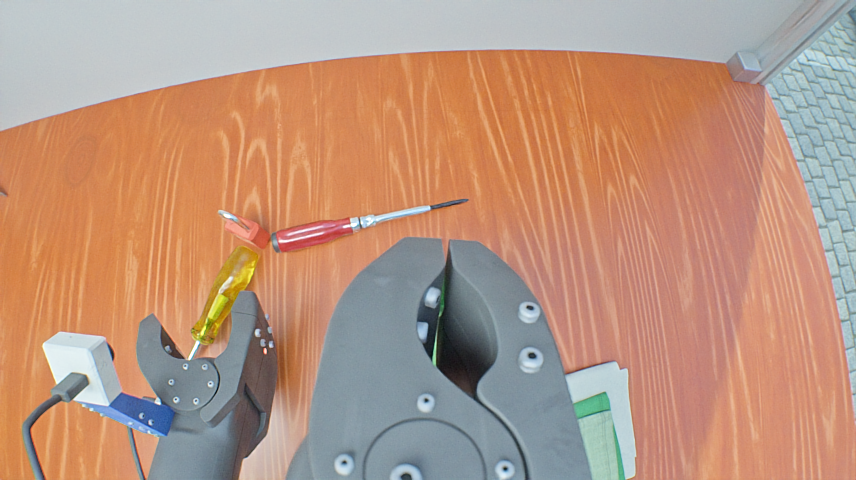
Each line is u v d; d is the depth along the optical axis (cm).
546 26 48.1
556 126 49.2
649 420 39.4
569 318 42.7
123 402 18.9
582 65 52.0
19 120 50.2
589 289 43.6
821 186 140.8
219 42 45.6
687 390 40.1
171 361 26.5
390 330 10.6
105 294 43.5
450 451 7.9
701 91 51.4
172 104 50.9
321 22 45.2
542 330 10.9
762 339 41.4
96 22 37.3
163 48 44.4
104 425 39.1
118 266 44.5
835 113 153.1
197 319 42.8
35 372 40.5
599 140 48.7
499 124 49.2
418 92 50.5
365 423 8.3
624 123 49.5
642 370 40.9
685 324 42.2
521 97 50.4
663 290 43.4
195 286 43.8
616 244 44.9
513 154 48.1
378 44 50.3
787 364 40.4
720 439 38.3
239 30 44.3
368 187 46.9
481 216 45.9
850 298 126.2
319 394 8.8
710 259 44.3
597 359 41.4
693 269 44.0
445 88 50.7
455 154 48.1
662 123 49.6
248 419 28.0
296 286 43.9
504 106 50.0
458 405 8.8
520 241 45.1
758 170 47.9
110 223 46.1
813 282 43.2
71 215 46.5
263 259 44.7
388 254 14.3
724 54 51.2
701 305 42.8
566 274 44.0
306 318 42.9
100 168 48.4
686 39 48.9
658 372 40.8
